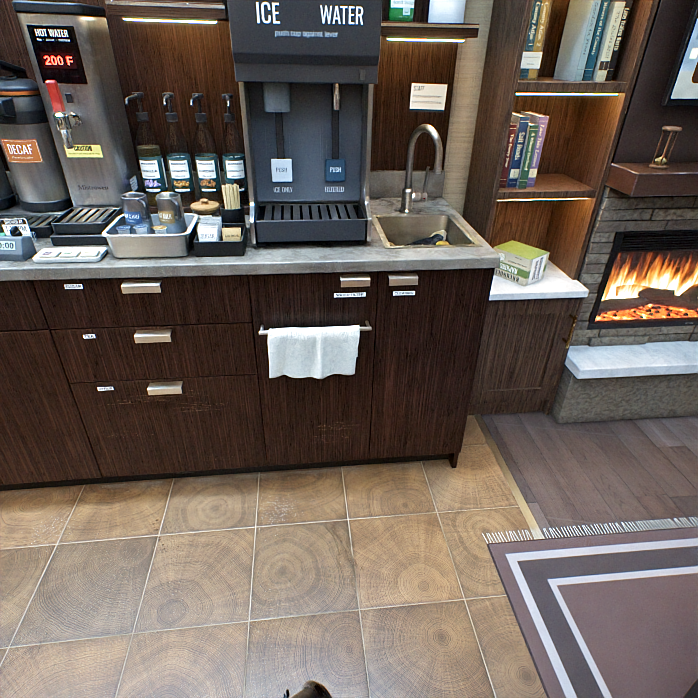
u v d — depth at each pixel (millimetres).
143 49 1611
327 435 1738
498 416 2206
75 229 1410
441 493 1823
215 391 1584
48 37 1312
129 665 1310
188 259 1358
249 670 1304
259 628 1395
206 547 1612
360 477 1881
